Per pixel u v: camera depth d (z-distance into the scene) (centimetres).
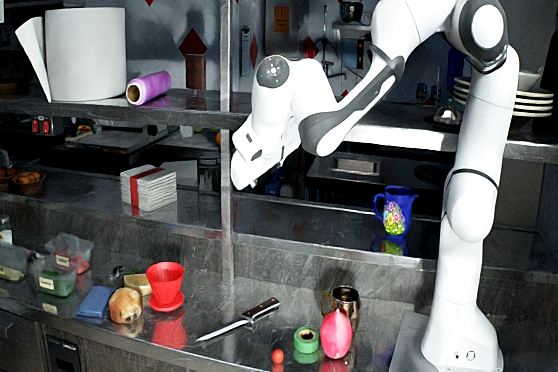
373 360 109.5
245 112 129.6
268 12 416.1
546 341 113.4
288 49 419.0
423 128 118.4
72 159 295.9
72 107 141.5
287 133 107.9
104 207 156.3
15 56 416.4
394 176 261.1
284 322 123.6
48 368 128.6
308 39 437.8
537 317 123.6
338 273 136.5
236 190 386.2
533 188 228.5
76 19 138.0
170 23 369.2
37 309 121.4
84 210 155.7
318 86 92.4
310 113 90.4
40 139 342.4
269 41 421.8
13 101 147.9
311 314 127.5
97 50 143.3
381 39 88.5
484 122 91.2
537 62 214.8
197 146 306.8
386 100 429.1
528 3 209.9
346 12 399.6
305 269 138.9
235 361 108.1
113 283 137.4
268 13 416.3
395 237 140.6
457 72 377.7
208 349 111.7
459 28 85.1
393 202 137.6
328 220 153.1
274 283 142.4
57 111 143.4
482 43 82.2
